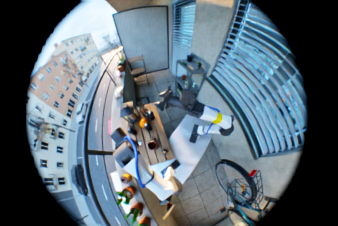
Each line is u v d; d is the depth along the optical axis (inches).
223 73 27.27
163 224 11.63
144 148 24.27
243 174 13.01
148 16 30.46
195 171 41.61
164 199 5.90
